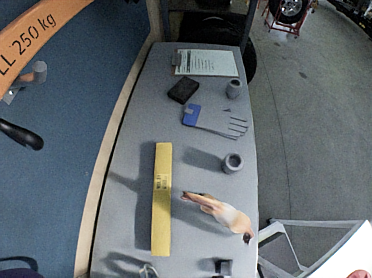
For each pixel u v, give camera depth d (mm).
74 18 250
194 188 467
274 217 1189
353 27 3505
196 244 395
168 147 492
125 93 603
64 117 287
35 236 199
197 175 484
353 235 348
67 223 292
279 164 1401
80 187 350
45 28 146
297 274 944
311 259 987
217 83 655
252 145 526
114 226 414
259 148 1480
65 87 277
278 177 1346
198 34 1042
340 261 317
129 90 637
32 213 201
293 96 1785
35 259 186
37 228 207
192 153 517
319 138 1516
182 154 516
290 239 1092
